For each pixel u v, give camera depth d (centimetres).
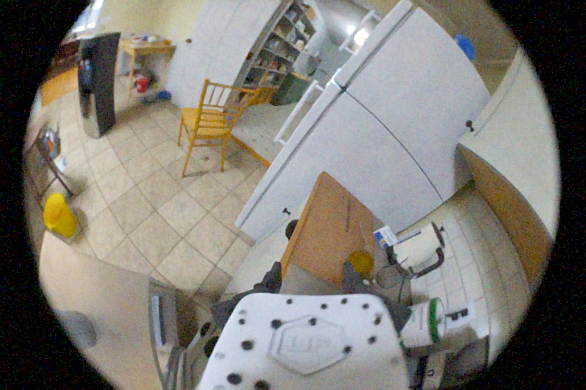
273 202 89.5
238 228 123.5
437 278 38.3
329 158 64.5
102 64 36.5
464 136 32.2
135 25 77.8
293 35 191.5
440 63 27.5
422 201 57.3
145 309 17.3
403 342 20.1
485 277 18.2
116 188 74.8
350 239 44.9
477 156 25.4
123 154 91.0
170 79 165.8
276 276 13.8
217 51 119.0
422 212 59.8
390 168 56.7
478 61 39.2
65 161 37.6
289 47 257.9
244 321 6.5
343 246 41.3
